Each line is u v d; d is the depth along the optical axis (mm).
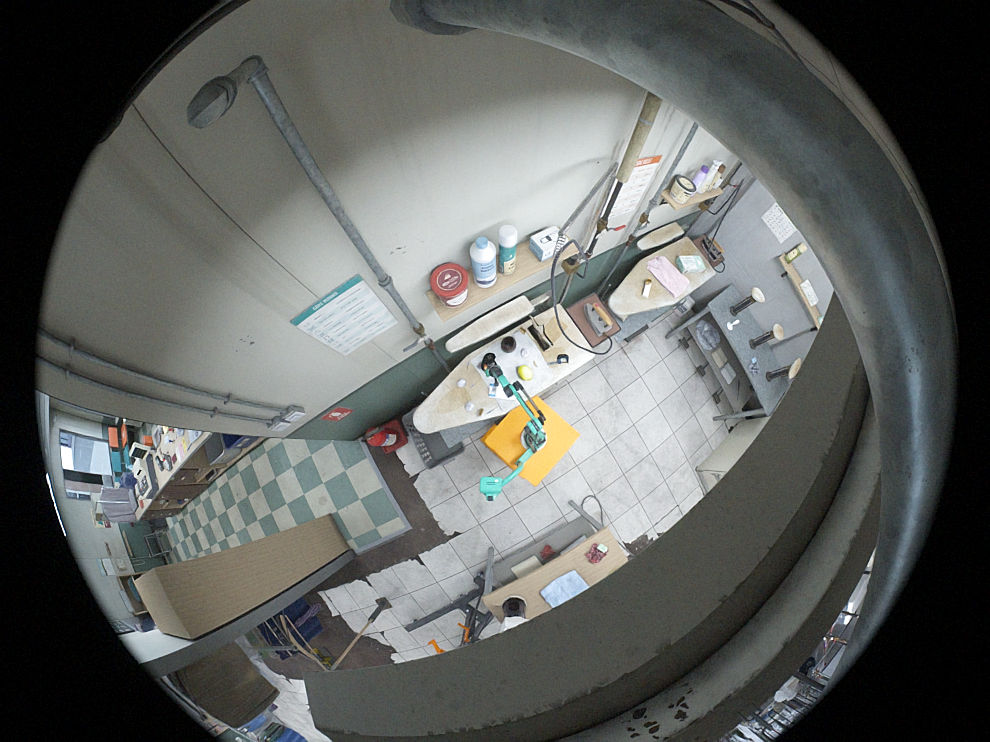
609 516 2275
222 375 703
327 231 585
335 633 1936
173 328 417
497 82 424
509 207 897
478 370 1642
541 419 1206
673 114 677
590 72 449
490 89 438
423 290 1086
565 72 438
